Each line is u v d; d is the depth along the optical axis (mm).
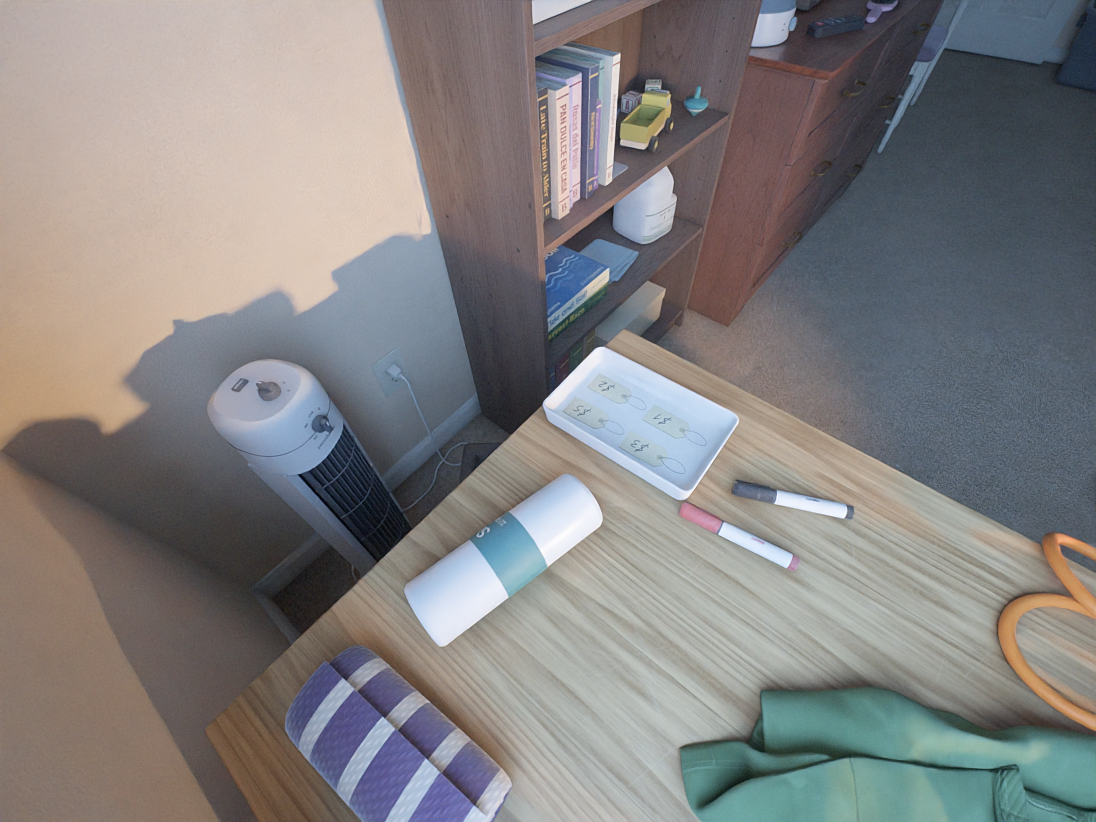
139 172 648
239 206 762
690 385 701
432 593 467
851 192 2368
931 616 501
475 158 841
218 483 992
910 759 393
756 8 1064
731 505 586
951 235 2128
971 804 379
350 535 924
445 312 1266
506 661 493
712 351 1761
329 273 946
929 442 1495
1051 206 2232
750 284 1671
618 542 564
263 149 747
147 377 785
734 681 473
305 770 444
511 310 1086
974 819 373
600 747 446
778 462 619
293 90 738
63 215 612
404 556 564
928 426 1531
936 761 397
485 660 494
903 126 2768
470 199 925
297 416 663
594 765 438
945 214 2226
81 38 548
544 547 503
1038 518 1334
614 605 522
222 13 631
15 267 602
